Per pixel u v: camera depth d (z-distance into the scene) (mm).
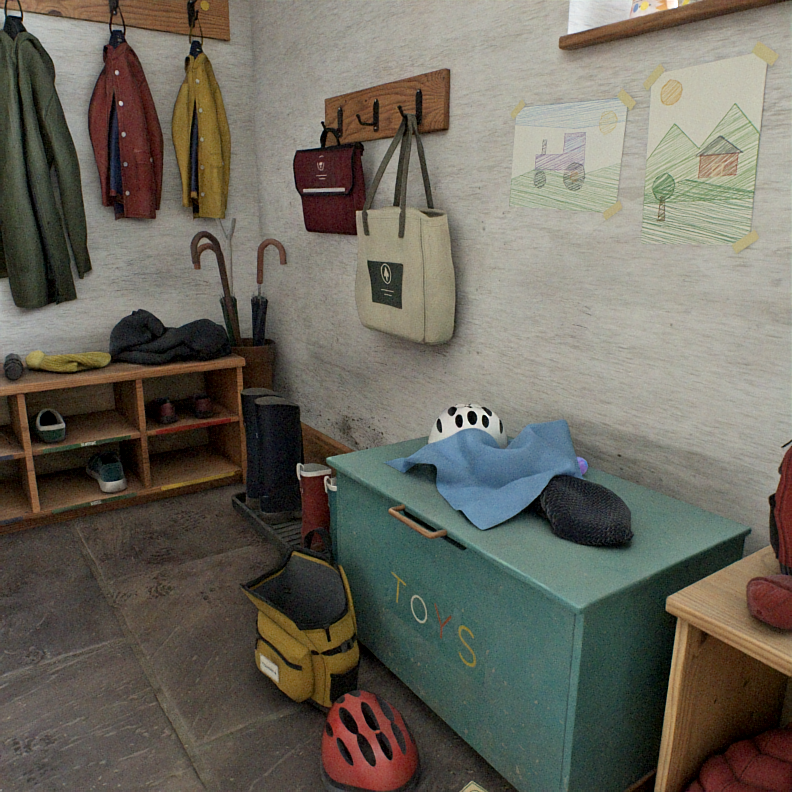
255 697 1407
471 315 1737
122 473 2282
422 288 1686
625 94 1281
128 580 1848
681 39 1179
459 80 1649
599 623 964
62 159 2173
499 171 1583
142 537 2092
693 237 1212
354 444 2328
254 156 2631
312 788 1186
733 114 1122
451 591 1188
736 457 1208
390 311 1840
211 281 2644
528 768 1084
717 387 1218
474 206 1670
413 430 2025
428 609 1255
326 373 2420
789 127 1057
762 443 1166
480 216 1658
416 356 1959
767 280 1119
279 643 1340
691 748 1000
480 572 1113
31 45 2069
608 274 1376
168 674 1475
